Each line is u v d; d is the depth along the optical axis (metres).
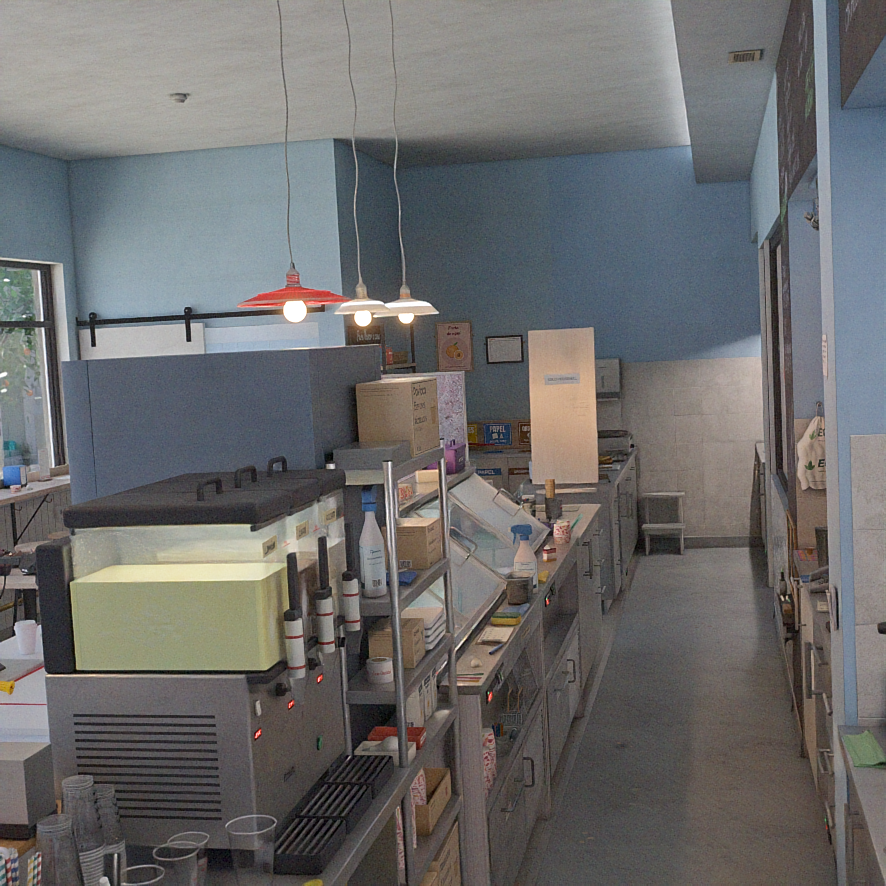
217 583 2.522
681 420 11.260
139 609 2.561
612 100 8.692
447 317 11.602
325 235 9.753
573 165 11.257
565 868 4.707
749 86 6.640
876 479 3.235
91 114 8.235
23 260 9.501
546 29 6.563
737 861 4.691
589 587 7.162
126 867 2.524
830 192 3.204
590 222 11.271
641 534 11.419
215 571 2.628
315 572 2.844
